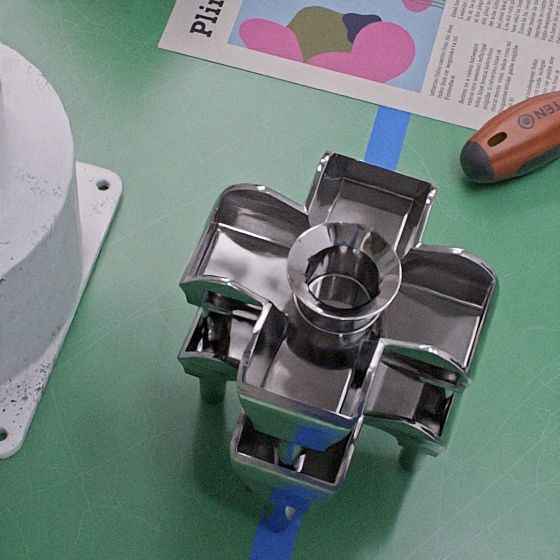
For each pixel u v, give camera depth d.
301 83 0.613
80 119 0.596
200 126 0.598
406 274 0.449
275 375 0.431
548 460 0.529
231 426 0.528
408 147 0.600
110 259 0.562
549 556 0.510
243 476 0.464
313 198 0.448
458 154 0.600
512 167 0.578
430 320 0.445
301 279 0.434
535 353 0.553
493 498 0.520
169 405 0.531
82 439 0.521
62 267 0.508
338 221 0.442
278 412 0.419
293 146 0.596
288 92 0.611
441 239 0.577
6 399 0.521
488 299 0.438
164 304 0.553
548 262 0.575
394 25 0.634
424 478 0.522
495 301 0.442
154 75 0.611
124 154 0.588
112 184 0.574
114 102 0.602
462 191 0.590
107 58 0.614
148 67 0.613
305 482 0.456
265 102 0.607
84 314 0.548
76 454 0.518
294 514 0.511
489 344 0.553
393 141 0.601
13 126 0.494
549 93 0.593
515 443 0.532
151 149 0.590
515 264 0.573
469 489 0.521
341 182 0.470
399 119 0.607
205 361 0.470
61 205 0.483
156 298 0.554
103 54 0.615
